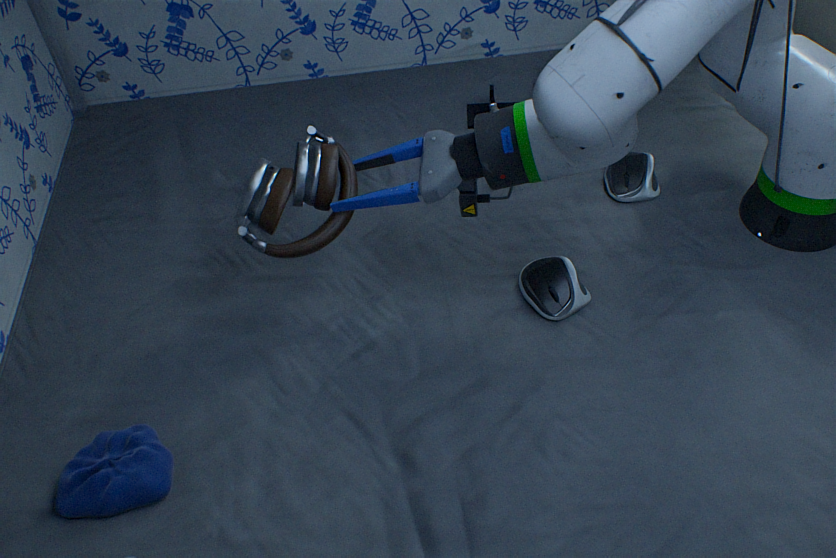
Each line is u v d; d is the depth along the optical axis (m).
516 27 1.536
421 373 1.048
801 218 1.128
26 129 1.290
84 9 1.402
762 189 1.156
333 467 0.958
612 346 1.060
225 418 1.017
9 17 1.282
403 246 1.217
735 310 1.091
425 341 1.085
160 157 1.411
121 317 1.149
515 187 1.298
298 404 1.025
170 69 1.508
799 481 0.910
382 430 0.990
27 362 1.100
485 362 1.054
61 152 1.427
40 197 1.310
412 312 1.123
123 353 1.102
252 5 1.436
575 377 1.029
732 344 1.051
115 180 1.372
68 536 0.916
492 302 1.127
